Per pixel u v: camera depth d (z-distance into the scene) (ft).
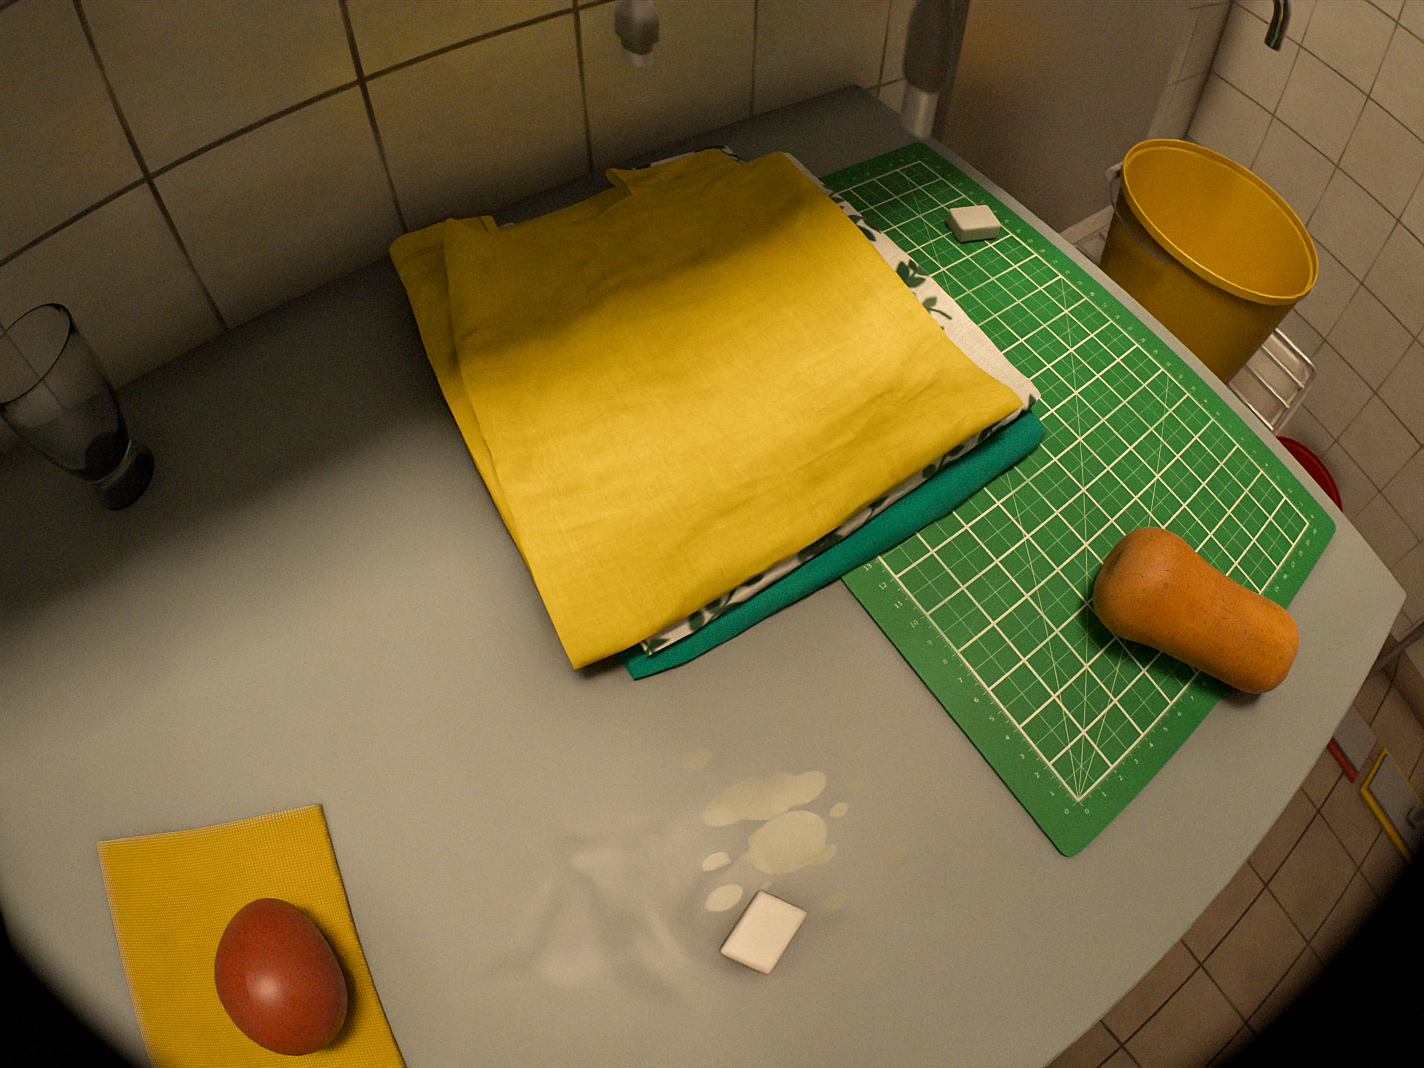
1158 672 1.100
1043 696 1.100
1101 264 2.853
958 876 0.933
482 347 1.449
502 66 1.617
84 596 1.200
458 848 0.979
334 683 1.141
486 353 1.446
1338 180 3.130
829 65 2.139
